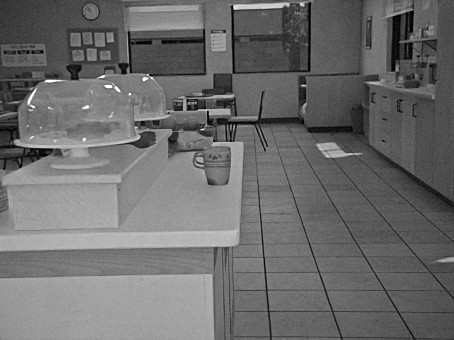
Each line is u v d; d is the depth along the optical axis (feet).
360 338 10.099
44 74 42.258
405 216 17.515
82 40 43.562
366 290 12.126
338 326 10.558
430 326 10.521
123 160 5.352
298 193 20.777
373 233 15.918
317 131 37.384
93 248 4.694
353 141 33.057
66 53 43.783
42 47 43.792
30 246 4.710
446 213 17.760
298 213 18.119
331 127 37.313
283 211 18.399
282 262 13.827
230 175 6.849
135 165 5.240
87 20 43.393
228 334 7.660
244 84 43.538
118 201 4.800
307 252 14.490
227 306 7.552
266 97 43.600
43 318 4.943
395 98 23.729
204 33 43.402
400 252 14.372
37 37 43.716
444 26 17.917
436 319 10.789
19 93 35.574
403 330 10.374
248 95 43.635
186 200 5.682
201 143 8.798
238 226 4.770
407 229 16.227
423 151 20.110
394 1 32.466
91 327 4.937
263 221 17.326
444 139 17.989
